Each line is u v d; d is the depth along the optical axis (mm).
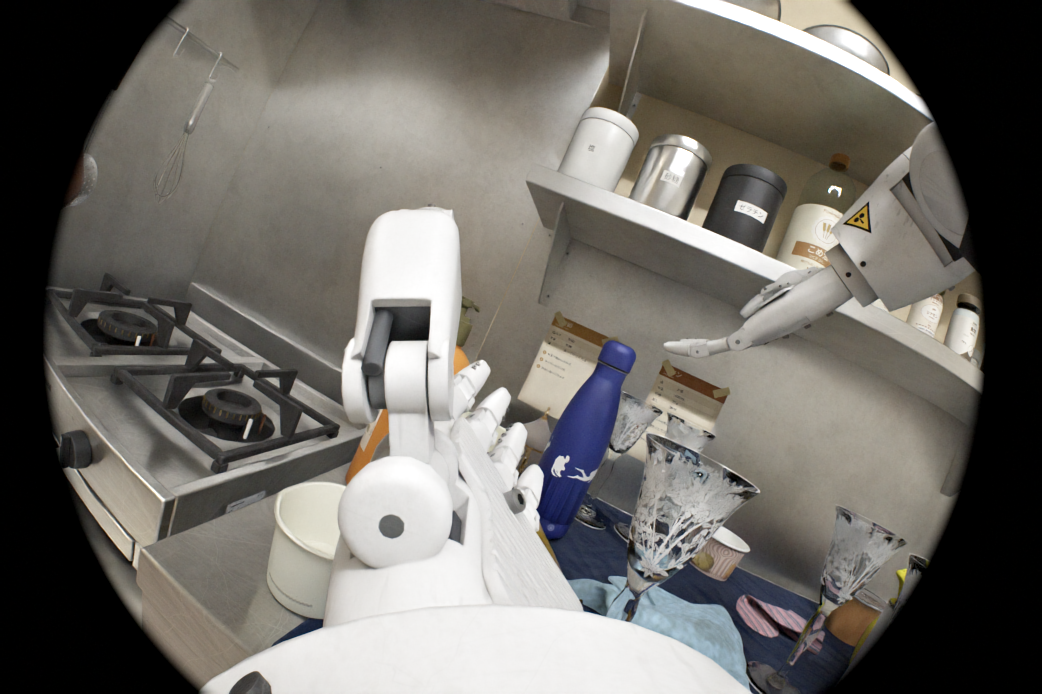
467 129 843
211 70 785
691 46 594
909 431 653
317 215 905
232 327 913
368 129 889
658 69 683
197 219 923
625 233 614
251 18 804
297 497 290
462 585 59
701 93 690
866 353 593
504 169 823
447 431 107
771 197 546
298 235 913
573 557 487
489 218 825
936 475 635
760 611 529
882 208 260
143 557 221
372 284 73
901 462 653
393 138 876
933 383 543
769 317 321
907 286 257
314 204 908
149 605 225
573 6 784
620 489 753
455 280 80
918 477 644
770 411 708
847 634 512
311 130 921
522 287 806
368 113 892
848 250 277
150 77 665
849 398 680
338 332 881
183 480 397
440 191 848
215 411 532
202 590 223
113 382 477
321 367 860
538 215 805
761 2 541
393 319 75
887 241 260
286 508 281
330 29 928
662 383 746
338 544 73
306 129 924
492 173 828
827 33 525
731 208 557
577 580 410
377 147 882
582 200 569
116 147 669
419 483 60
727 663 344
